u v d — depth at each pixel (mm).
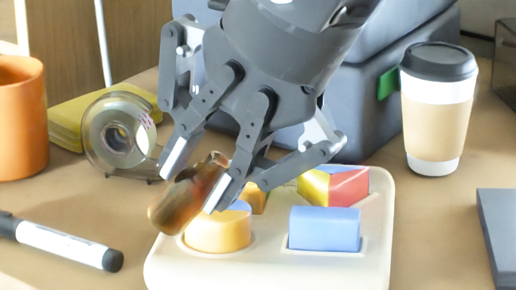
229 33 641
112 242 864
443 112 924
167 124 1066
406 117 947
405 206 914
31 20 1078
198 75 1024
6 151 941
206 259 801
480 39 1234
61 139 1018
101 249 822
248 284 783
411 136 950
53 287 805
